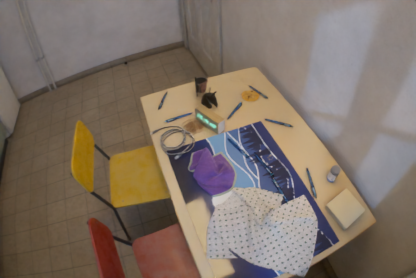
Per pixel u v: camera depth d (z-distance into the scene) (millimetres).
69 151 2137
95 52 2784
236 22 1612
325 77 983
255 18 1357
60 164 2042
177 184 1003
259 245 811
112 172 1414
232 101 1300
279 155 1063
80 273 1414
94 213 1729
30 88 2683
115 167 1437
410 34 490
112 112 2436
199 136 1159
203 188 969
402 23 502
